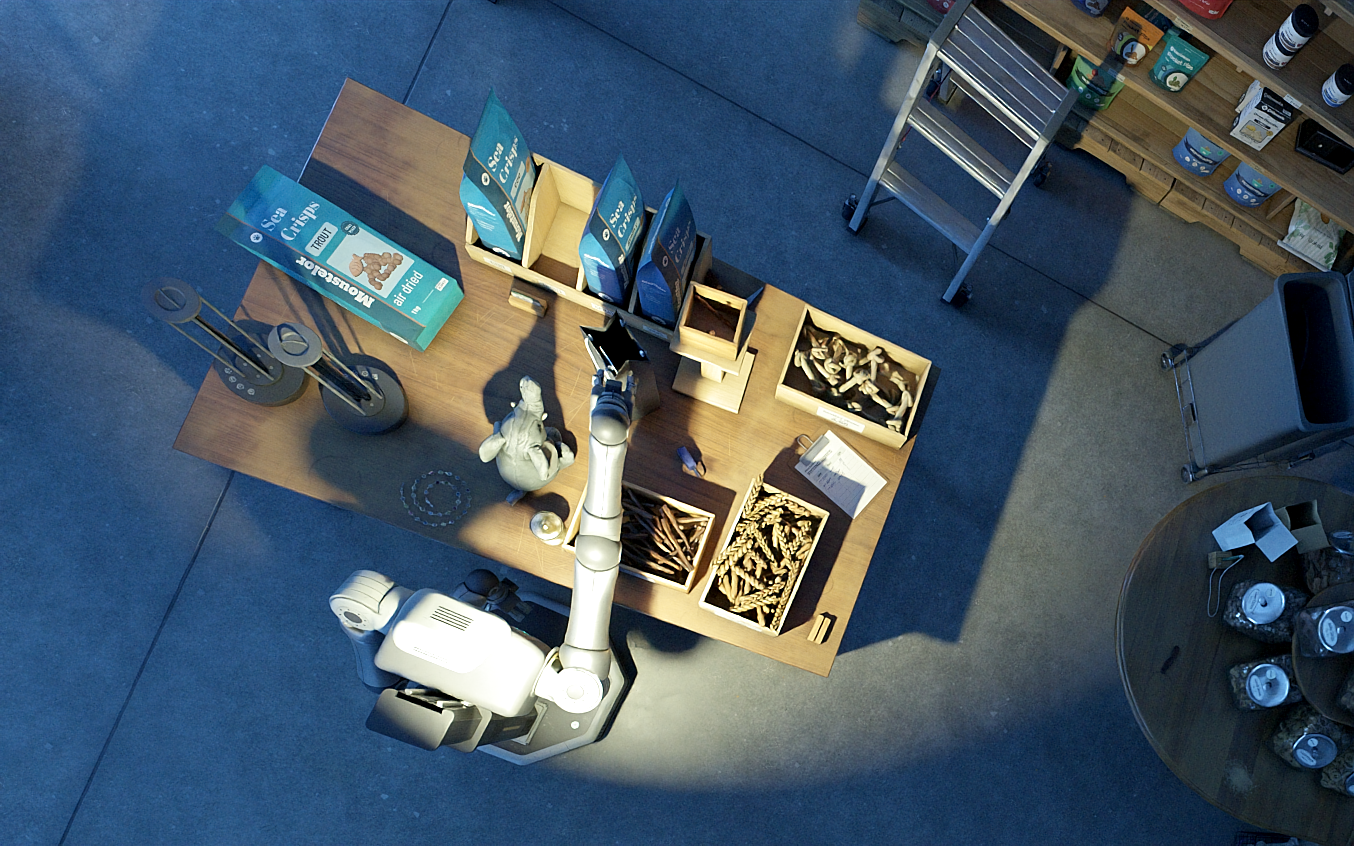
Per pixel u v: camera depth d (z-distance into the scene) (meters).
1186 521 2.963
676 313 2.344
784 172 3.231
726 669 3.174
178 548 2.640
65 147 2.546
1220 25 2.973
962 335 3.467
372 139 2.213
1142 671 2.910
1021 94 2.757
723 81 3.157
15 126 2.509
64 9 2.543
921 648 3.419
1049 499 3.598
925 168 3.412
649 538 2.379
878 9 3.223
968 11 2.696
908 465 3.397
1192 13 2.936
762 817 3.220
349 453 2.201
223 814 2.682
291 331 1.820
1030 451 3.568
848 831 3.328
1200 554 2.982
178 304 1.760
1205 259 3.842
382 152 2.220
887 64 3.359
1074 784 3.645
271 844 2.723
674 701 3.115
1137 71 3.240
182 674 2.645
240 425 2.126
